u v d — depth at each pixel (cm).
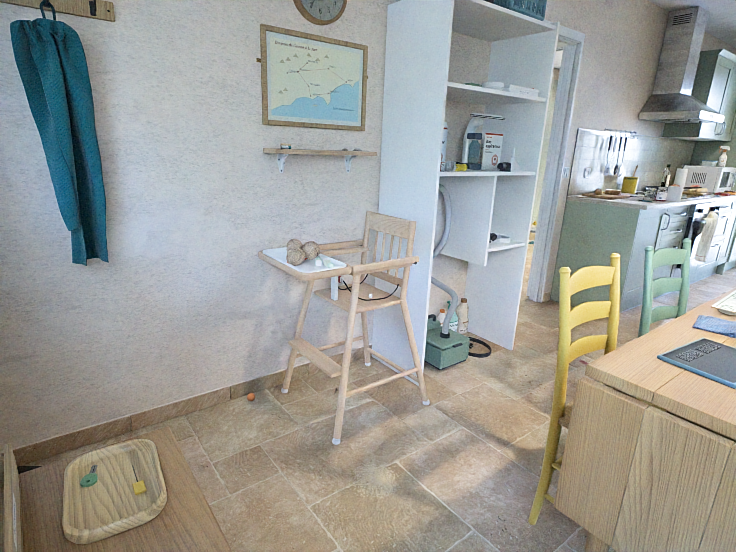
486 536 148.1
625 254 334.2
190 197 185.0
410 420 209.3
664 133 441.7
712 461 85.6
